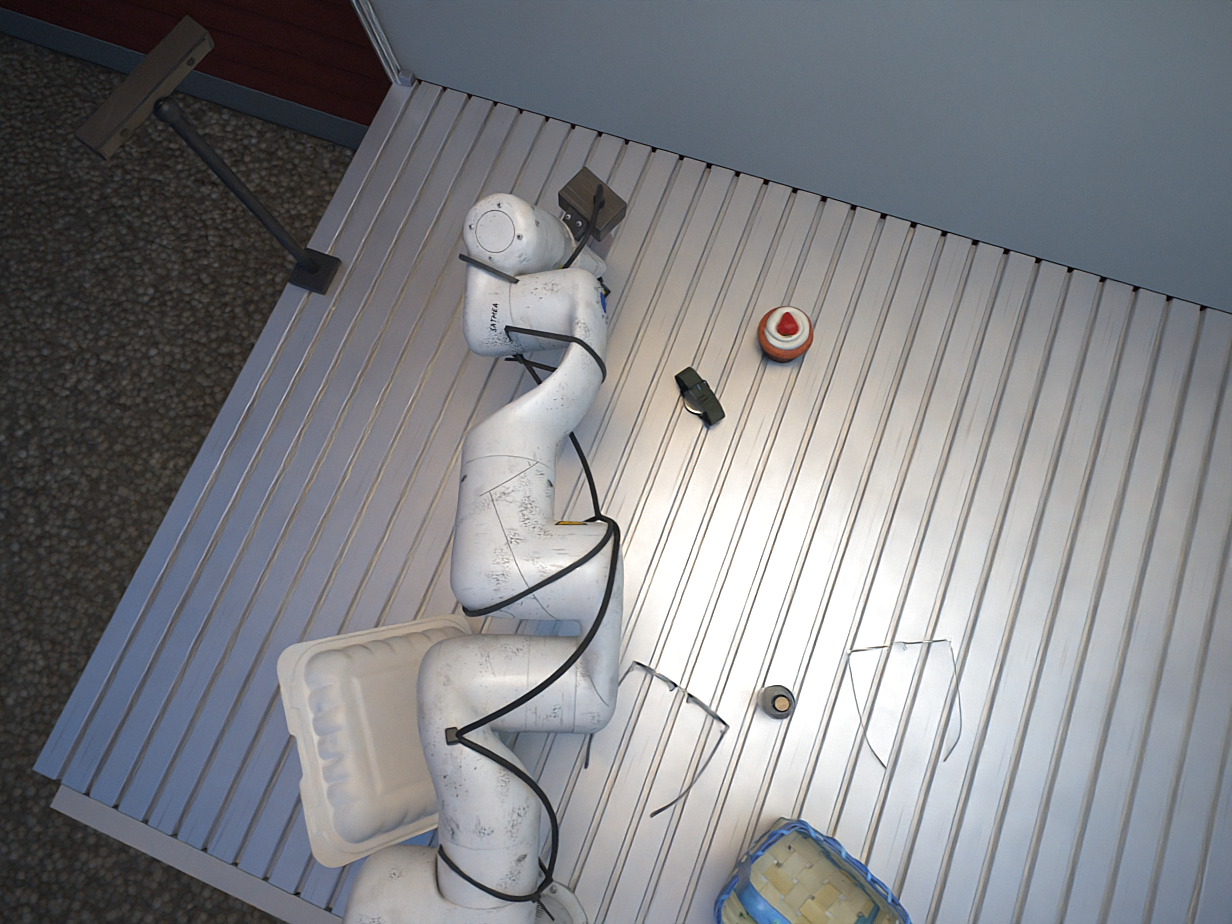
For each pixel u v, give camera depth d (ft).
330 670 2.714
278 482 3.646
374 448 3.614
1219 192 2.910
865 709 3.221
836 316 3.623
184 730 3.350
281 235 3.493
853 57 2.951
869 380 3.535
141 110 2.622
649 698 3.252
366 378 3.706
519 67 3.726
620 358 3.644
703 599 3.339
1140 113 2.722
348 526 3.528
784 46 3.023
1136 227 3.226
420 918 2.050
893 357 3.554
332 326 3.787
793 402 3.533
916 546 3.373
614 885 3.119
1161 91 2.614
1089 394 3.450
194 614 3.474
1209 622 3.205
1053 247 3.524
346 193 3.972
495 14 3.448
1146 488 3.330
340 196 3.970
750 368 3.588
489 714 1.959
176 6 5.890
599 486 3.496
